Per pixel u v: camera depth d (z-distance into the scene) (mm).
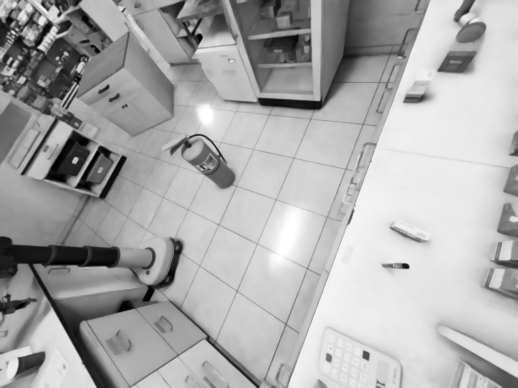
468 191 454
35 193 2339
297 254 1420
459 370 368
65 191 2583
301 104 1724
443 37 585
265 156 1797
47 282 1231
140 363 989
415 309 430
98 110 2387
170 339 1248
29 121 2111
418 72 507
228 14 1250
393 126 565
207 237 1785
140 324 1256
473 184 454
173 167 2276
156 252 1654
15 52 3725
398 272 461
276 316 1352
